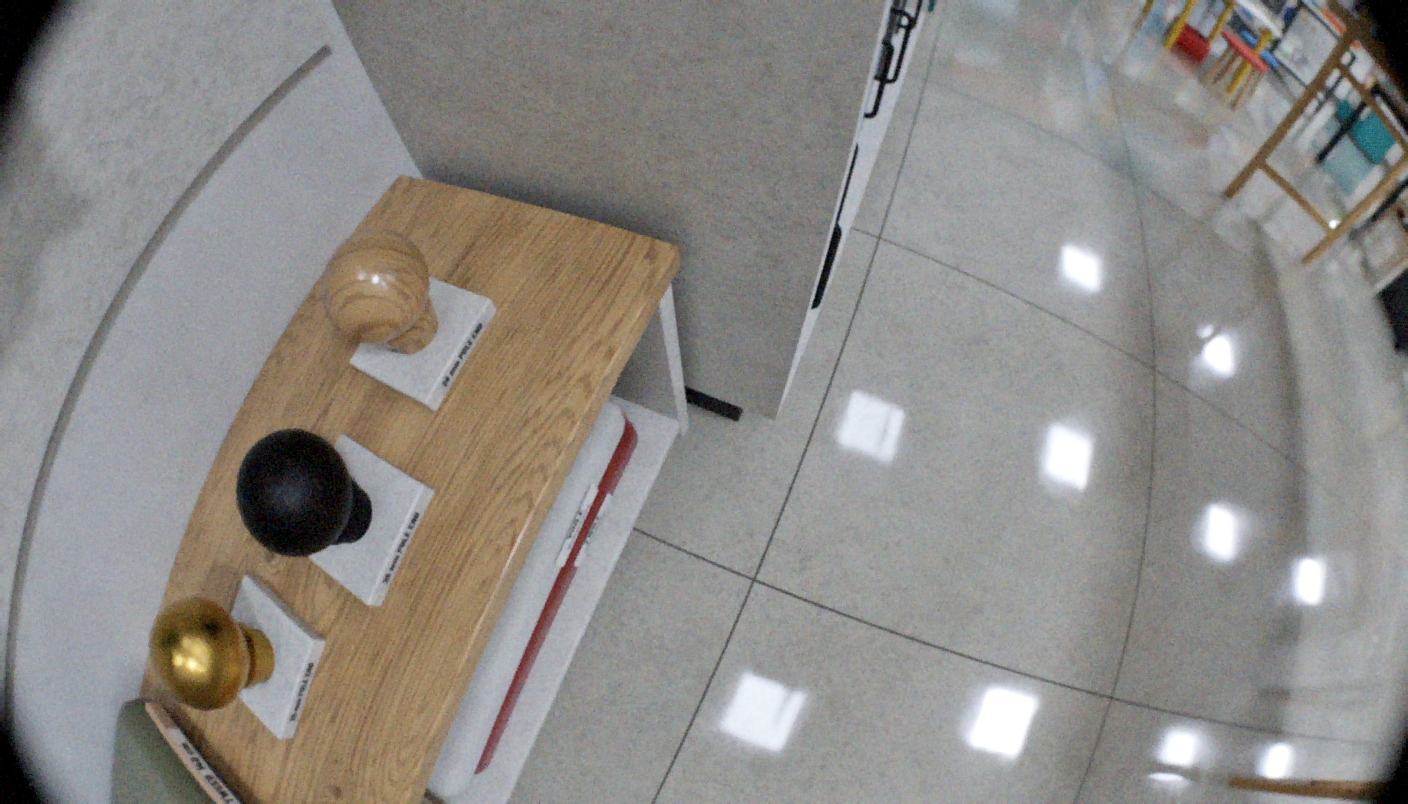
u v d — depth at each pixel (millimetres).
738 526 679
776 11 198
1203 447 705
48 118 80
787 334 458
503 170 394
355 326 256
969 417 732
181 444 275
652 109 284
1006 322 793
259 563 282
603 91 283
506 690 465
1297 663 523
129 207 167
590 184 374
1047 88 1085
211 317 276
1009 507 681
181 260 233
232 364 310
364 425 321
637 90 274
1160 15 1597
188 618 180
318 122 301
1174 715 538
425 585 283
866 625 629
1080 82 1123
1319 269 923
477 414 324
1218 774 477
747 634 628
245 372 326
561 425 321
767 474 704
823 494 694
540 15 238
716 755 571
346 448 298
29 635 117
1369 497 631
